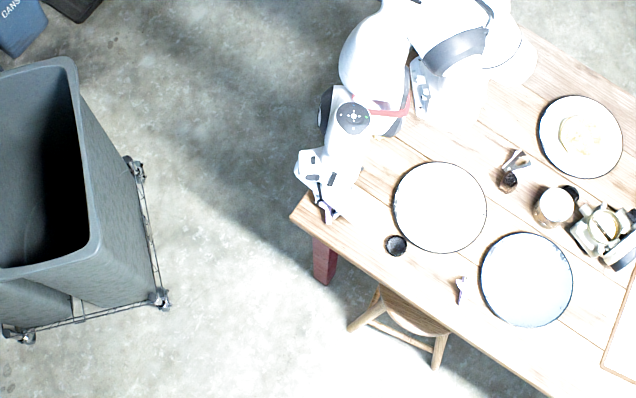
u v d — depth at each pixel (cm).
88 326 224.9
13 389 217.3
